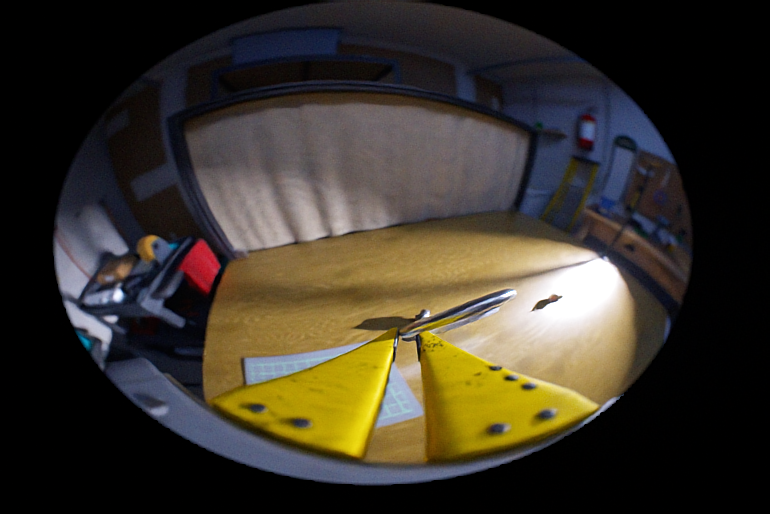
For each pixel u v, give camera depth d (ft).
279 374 0.714
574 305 0.949
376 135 1.558
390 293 1.401
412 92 1.122
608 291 0.909
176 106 1.152
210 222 1.435
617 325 0.506
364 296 1.381
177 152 0.831
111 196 1.257
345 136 1.490
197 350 1.729
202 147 1.011
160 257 1.094
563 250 1.739
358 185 1.930
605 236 1.691
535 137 1.870
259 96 0.796
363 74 1.874
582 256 1.560
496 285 1.373
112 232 1.420
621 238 1.333
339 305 1.298
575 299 1.004
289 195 1.724
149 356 1.147
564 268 1.423
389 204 2.263
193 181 1.107
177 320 0.928
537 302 1.108
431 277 1.545
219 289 1.384
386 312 1.227
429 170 2.066
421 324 0.276
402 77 2.417
